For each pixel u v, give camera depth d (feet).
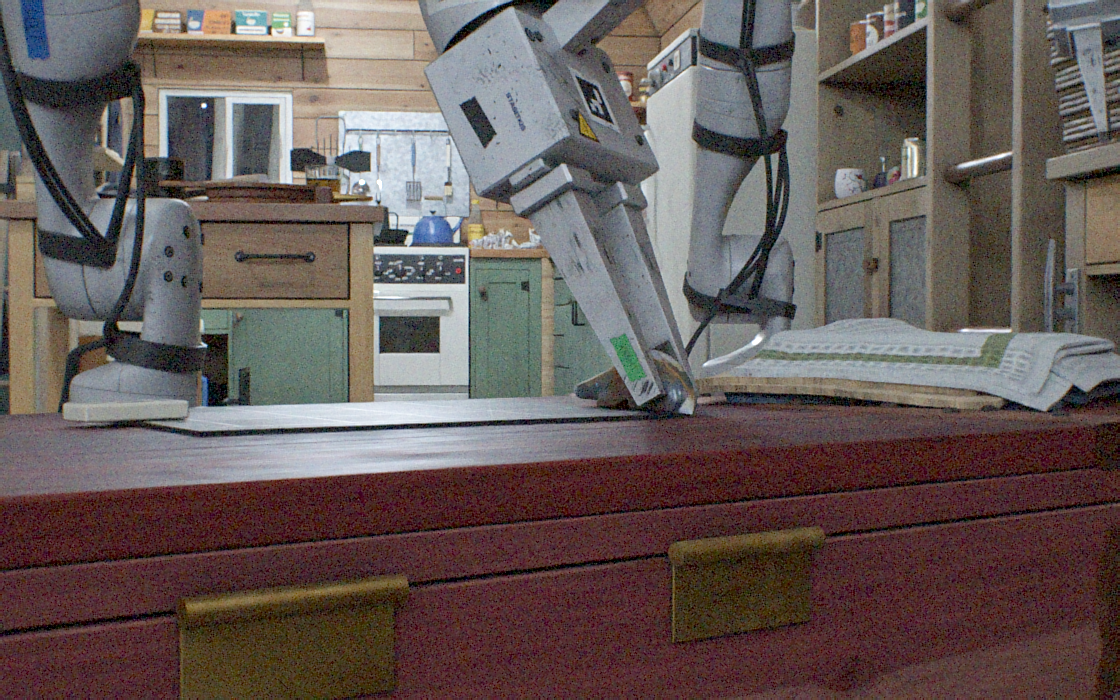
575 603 1.712
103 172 21.326
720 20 4.954
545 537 1.687
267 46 23.848
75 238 3.734
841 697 1.982
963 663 2.133
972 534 2.139
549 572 1.691
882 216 11.066
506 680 1.657
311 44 23.674
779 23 4.954
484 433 2.133
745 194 12.953
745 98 5.013
